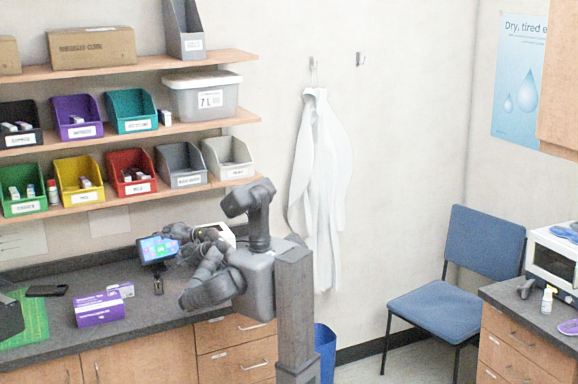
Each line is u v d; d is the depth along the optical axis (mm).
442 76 3292
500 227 3217
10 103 2443
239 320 2519
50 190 2420
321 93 2976
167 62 2421
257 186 2076
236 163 2880
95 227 2750
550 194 3023
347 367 3568
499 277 3246
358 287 3482
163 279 2656
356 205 3308
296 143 3047
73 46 2281
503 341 2686
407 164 3368
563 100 2433
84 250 2763
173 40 2508
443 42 3230
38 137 2298
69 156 2615
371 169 3279
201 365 2507
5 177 2516
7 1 2351
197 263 2511
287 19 2837
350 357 3608
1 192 2362
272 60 2866
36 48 2440
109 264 2802
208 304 2047
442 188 3522
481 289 2713
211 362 2523
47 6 2412
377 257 3474
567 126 2437
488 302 2676
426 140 3374
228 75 2608
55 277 2698
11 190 2443
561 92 2435
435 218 3567
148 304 2464
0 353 2176
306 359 2154
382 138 3250
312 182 3016
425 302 3321
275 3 2791
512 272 3190
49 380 2253
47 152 2573
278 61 2880
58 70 2286
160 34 2622
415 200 3466
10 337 2254
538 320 2473
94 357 2300
